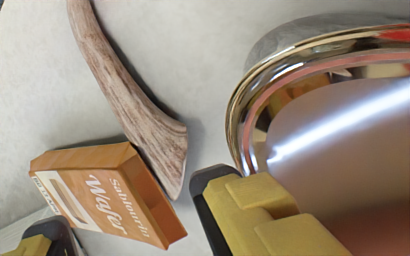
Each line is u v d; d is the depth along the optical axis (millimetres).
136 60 178
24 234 73
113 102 167
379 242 84
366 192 82
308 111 81
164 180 160
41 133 244
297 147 85
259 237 50
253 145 91
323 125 81
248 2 139
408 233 81
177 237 162
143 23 168
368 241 85
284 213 56
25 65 229
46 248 67
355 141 79
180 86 169
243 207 56
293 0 131
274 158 89
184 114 173
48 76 221
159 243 161
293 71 80
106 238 238
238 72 151
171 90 173
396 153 76
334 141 81
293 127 84
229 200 59
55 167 197
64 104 221
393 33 72
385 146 77
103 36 174
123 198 162
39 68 223
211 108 164
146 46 172
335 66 76
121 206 167
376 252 85
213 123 166
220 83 157
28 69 229
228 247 52
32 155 257
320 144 82
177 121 165
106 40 174
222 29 148
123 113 163
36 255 66
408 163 76
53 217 74
